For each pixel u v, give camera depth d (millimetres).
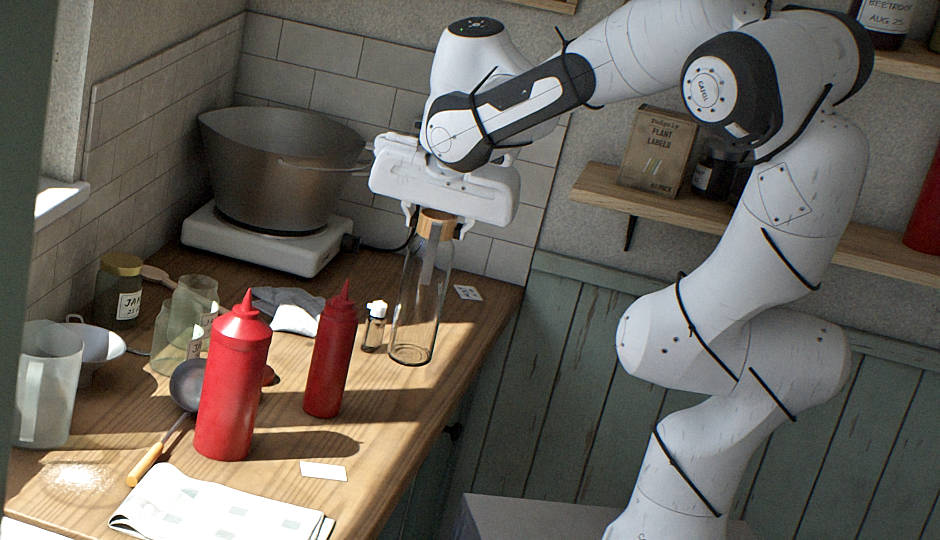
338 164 2743
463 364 2587
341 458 2249
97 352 2366
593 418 2977
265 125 2945
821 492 2868
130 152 2586
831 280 2727
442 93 2082
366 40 2863
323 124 2924
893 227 2656
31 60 460
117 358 2445
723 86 1640
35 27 456
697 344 1807
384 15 2841
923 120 2576
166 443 2223
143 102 2573
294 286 2792
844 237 2590
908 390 2741
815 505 2881
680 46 1747
